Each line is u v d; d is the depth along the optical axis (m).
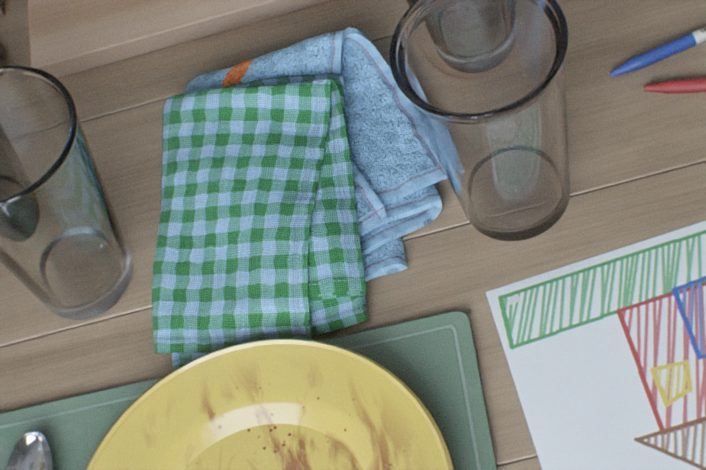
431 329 0.881
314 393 0.860
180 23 1.030
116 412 0.899
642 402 0.835
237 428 0.869
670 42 0.944
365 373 0.854
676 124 0.922
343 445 0.850
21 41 1.076
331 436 0.854
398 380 0.845
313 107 0.937
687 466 0.811
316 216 0.902
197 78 0.981
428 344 0.876
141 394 0.902
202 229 0.922
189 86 0.983
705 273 0.866
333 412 0.853
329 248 0.894
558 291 0.881
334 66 0.952
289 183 0.915
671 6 0.967
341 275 0.892
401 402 0.840
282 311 0.890
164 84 1.027
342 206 0.907
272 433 0.864
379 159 0.934
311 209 0.903
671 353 0.846
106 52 1.037
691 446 0.817
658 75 0.943
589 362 0.854
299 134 0.934
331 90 0.941
